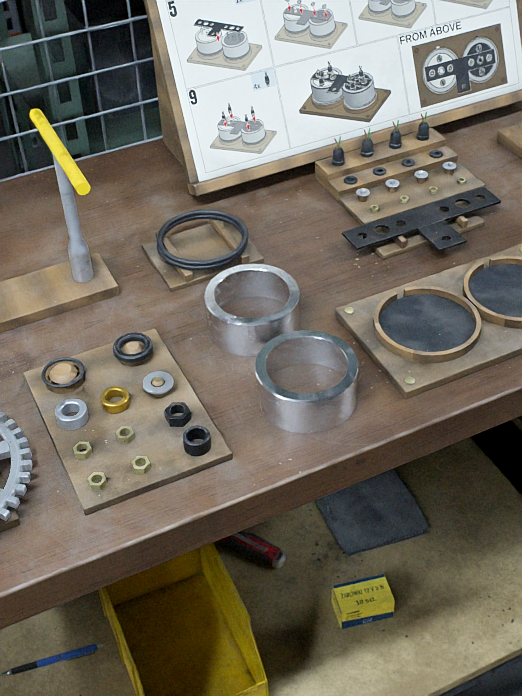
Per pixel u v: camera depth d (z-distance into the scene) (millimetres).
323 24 1054
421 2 1091
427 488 1531
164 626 1362
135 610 1382
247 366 872
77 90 1153
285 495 785
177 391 841
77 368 854
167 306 937
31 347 900
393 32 1087
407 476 1550
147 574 1377
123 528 745
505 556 1434
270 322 859
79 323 923
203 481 777
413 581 1407
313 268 973
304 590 1402
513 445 1801
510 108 1191
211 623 1363
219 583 1325
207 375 865
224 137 1042
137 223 1039
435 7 1100
